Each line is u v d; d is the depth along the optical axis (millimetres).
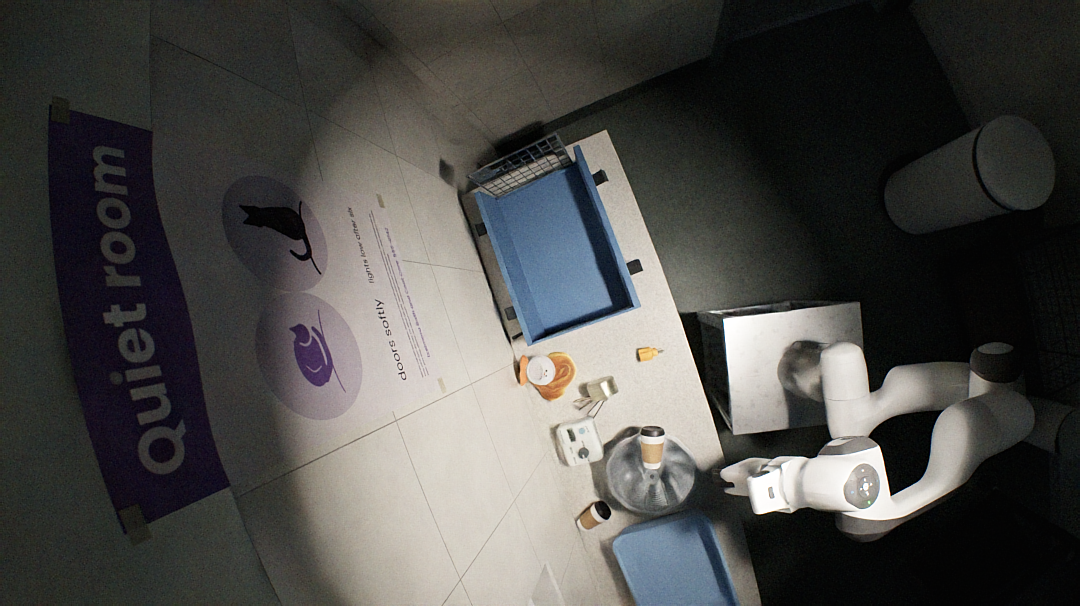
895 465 1645
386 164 870
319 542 415
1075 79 780
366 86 885
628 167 1917
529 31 1209
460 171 1349
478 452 838
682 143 1835
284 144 567
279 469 404
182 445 310
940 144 1463
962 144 1026
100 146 288
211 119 436
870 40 1507
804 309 1140
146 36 348
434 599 548
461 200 1254
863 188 1608
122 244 300
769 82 1685
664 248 1903
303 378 480
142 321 306
